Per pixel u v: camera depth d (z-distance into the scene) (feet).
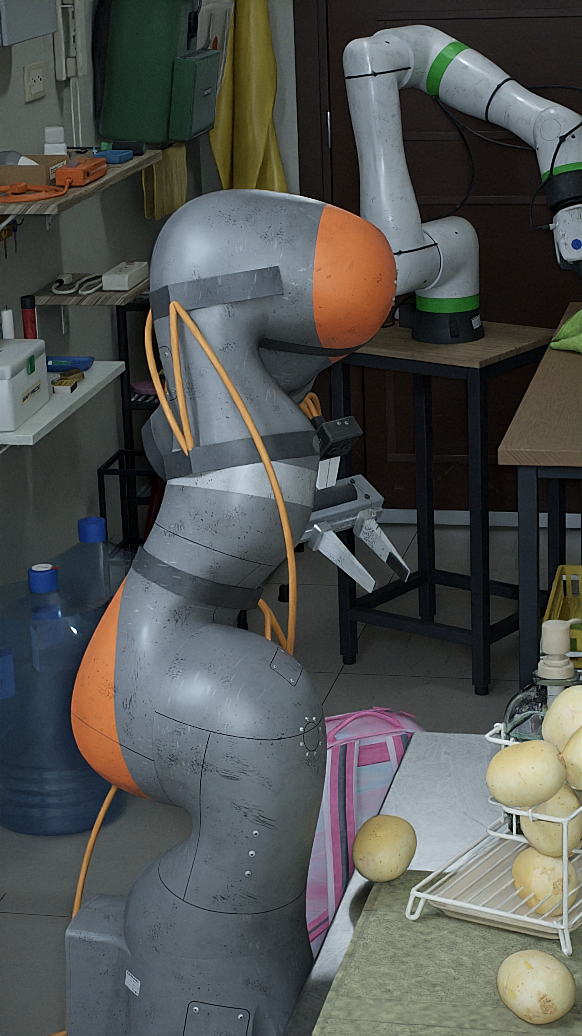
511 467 19.590
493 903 7.042
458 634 15.993
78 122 16.096
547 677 7.202
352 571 7.715
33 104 15.143
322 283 6.760
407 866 7.213
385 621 16.372
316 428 7.780
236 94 18.678
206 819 6.718
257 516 6.725
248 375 6.775
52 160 14.430
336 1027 6.375
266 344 6.981
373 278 6.825
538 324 19.184
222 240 6.756
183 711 6.628
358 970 6.689
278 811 6.686
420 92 18.839
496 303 19.209
